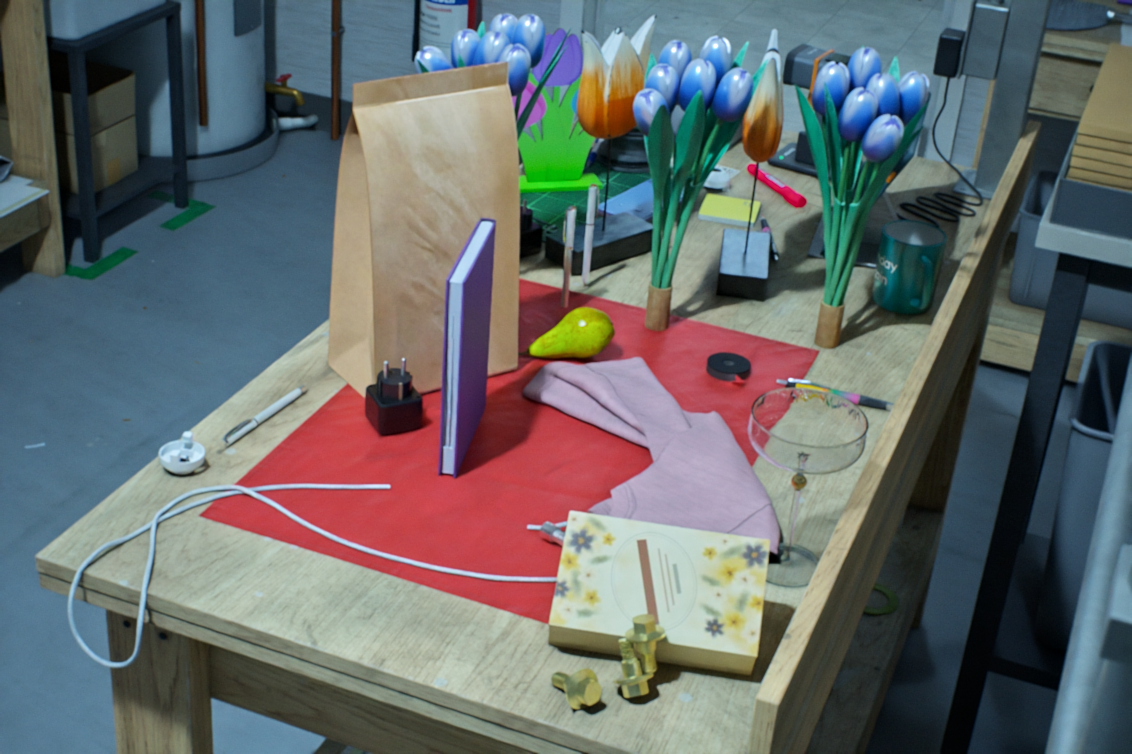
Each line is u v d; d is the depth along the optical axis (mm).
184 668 1517
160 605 1433
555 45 2200
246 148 4359
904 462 1693
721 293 2033
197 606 1420
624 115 2002
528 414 1747
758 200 2317
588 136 2279
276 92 4410
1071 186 2027
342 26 4476
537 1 4229
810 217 2276
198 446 1614
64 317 3557
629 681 1335
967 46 2319
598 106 1974
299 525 1537
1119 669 474
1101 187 2013
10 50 3482
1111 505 970
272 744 2434
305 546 1508
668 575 1398
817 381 1859
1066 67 3269
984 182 2398
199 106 4169
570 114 2255
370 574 1479
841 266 1876
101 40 3617
